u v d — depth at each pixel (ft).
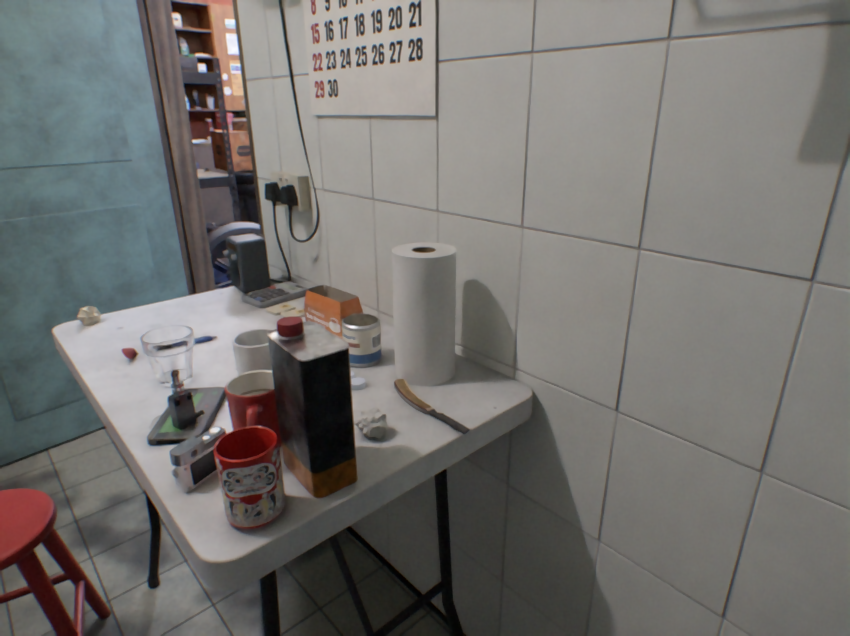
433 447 2.525
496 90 2.751
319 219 4.368
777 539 2.260
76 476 6.176
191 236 7.480
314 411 2.047
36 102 5.738
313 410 2.043
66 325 3.983
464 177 3.065
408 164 3.394
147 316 4.153
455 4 2.808
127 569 4.918
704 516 2.481
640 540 2.785
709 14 1.965
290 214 4.394
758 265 2.052
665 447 2.542
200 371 3.271
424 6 2.942
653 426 2.569
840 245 1.847
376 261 3.929
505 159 2.818
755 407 2.192
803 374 2.031
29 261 6.025
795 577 2.244
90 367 3.327
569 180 2.566
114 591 4.693
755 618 2.421
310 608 4.528
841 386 1.949
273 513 2.032
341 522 2.212
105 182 6.418
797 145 1.867
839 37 1.715
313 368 1.988
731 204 2.069
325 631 4.328
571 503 3.081
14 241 5.879
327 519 2.153
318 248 4.497
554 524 3.227
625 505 2.800
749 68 1.915
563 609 3.357
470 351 3.400
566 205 2.613
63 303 6.377
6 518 3.505
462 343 3.437
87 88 6.052
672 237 2.269
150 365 3.351
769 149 1.931
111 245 6.622
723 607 2.526
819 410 2.021
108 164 6.397
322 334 2.194
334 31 3.581
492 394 2.994
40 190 5.955
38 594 3.416
